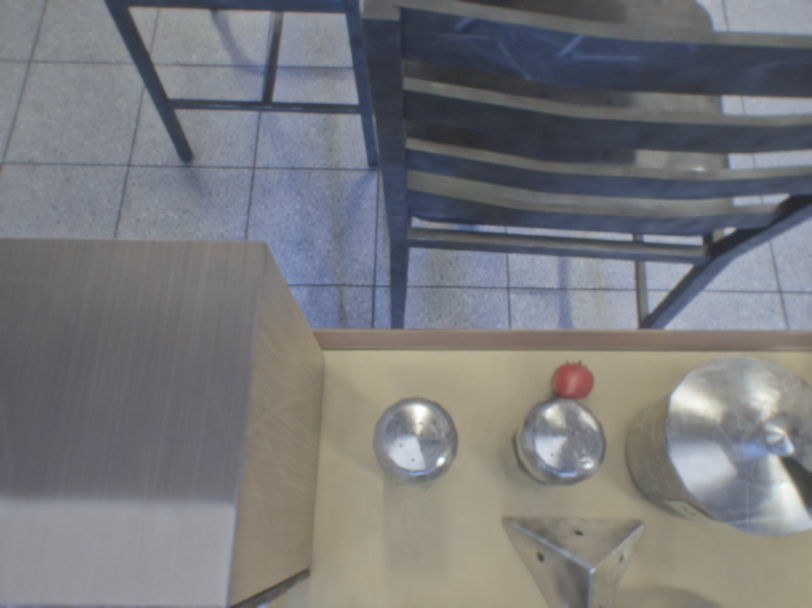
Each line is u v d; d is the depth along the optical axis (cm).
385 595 33.2
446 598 33.2
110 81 136.6
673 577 33.5
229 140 131.4
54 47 139.7
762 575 33.6
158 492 18.8
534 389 37.0
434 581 33.5
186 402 19.7
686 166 74.4
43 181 127.9
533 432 28.1
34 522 18.5
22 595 17.9
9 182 127.9
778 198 126.4
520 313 117.9
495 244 75.4
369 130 116.8
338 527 34.4
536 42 35.4
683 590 33.3
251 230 124.1
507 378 37.3
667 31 34.3
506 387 37.1
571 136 44.5
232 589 18.3
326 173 128.6
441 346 38.1
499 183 54.4
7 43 140.1
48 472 19.0
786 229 62.8
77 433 19.4
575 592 31.5
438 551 34.0
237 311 20.8
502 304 118.6
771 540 34.2
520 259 121.8
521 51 36.3
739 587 33.4
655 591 33.3
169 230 124.1
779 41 34.0
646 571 33.6
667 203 72.9
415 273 120.8
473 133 75.9
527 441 28.2
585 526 33.7
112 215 125.2
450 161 52.7
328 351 37.9
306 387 30.7
